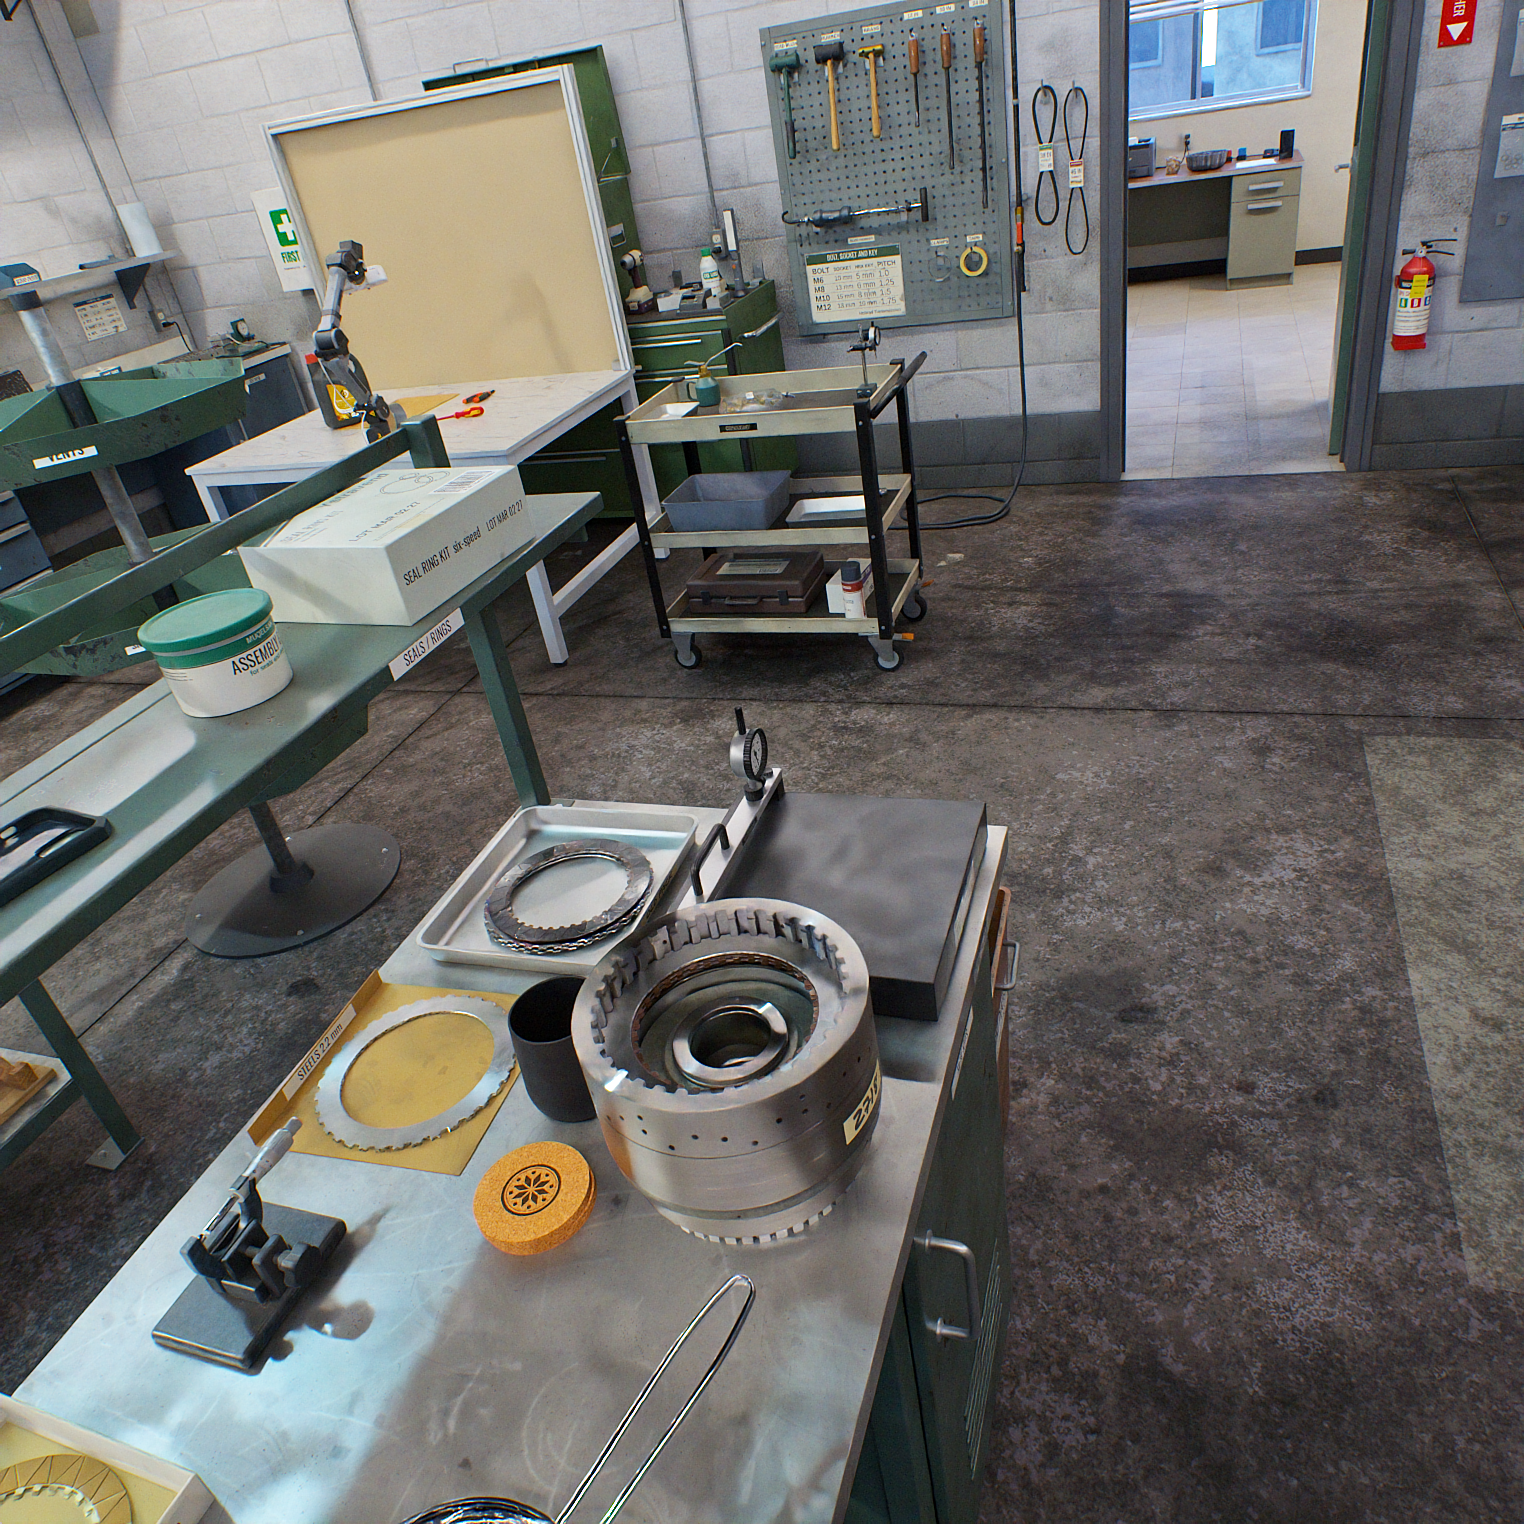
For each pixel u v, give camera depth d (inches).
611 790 129.29
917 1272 40.36
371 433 150.36
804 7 167.79
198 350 216.51
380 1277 36.59
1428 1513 56.89
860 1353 32.00
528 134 161.93
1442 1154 73.85
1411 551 150.33
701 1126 31.61
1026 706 131.18
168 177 216.55
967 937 46.20
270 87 200.48
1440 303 162.16
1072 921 98.49
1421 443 172.54
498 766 138.25
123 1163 91.13
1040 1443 62.51
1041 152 166.64
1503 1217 69.52
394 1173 40.21
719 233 187.27
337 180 174.84
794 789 123.54
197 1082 98.04
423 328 183.70
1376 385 169.94
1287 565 152.46
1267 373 230.17
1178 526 169.60
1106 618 147.24
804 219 180.61
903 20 163.85
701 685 148.63
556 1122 41.09
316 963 109.96
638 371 180.22
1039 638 145.30
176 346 229.66
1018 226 171.44
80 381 94.81
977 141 169.03
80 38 207.17
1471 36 145.65
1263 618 140.64
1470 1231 69.08
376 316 185.26
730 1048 38.42
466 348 183.16
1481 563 144.30
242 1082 97.17
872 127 172.51
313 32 192.93
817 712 137.56
